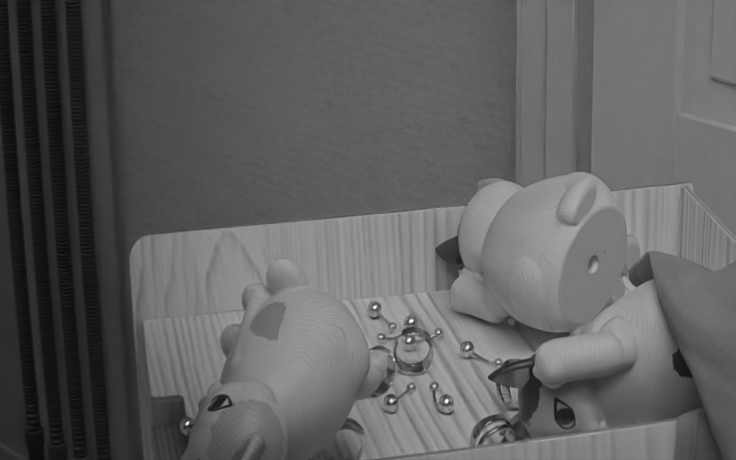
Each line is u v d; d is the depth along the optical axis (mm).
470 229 902
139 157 2459
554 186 869
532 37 1789
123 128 2471
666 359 735
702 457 713
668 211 970
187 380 831
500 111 2020
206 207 2384
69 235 2538
